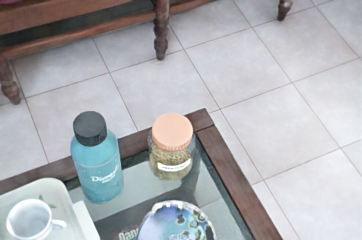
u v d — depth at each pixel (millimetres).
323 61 1734
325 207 1415
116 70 1649
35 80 1602
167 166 875
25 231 862
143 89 1612
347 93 1658
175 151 845
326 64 1726
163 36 1562
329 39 1795
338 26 1835
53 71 1628
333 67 1720
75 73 1630
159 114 1560
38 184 908
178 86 1629
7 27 1268
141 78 1638
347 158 1513
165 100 1593
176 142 832
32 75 1612
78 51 1684
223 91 1630
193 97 1607
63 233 869
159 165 883
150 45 1724
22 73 1614
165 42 1611
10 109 1532
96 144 733
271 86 1655
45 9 1272
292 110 1604
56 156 1449
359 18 1865
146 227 844
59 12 1301
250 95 1628
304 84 1669
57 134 1492
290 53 1746
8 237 860
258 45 1758
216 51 1729
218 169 967
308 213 1400
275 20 1834
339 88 1669
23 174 933
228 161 979
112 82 1619
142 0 1814
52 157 1447
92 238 850
